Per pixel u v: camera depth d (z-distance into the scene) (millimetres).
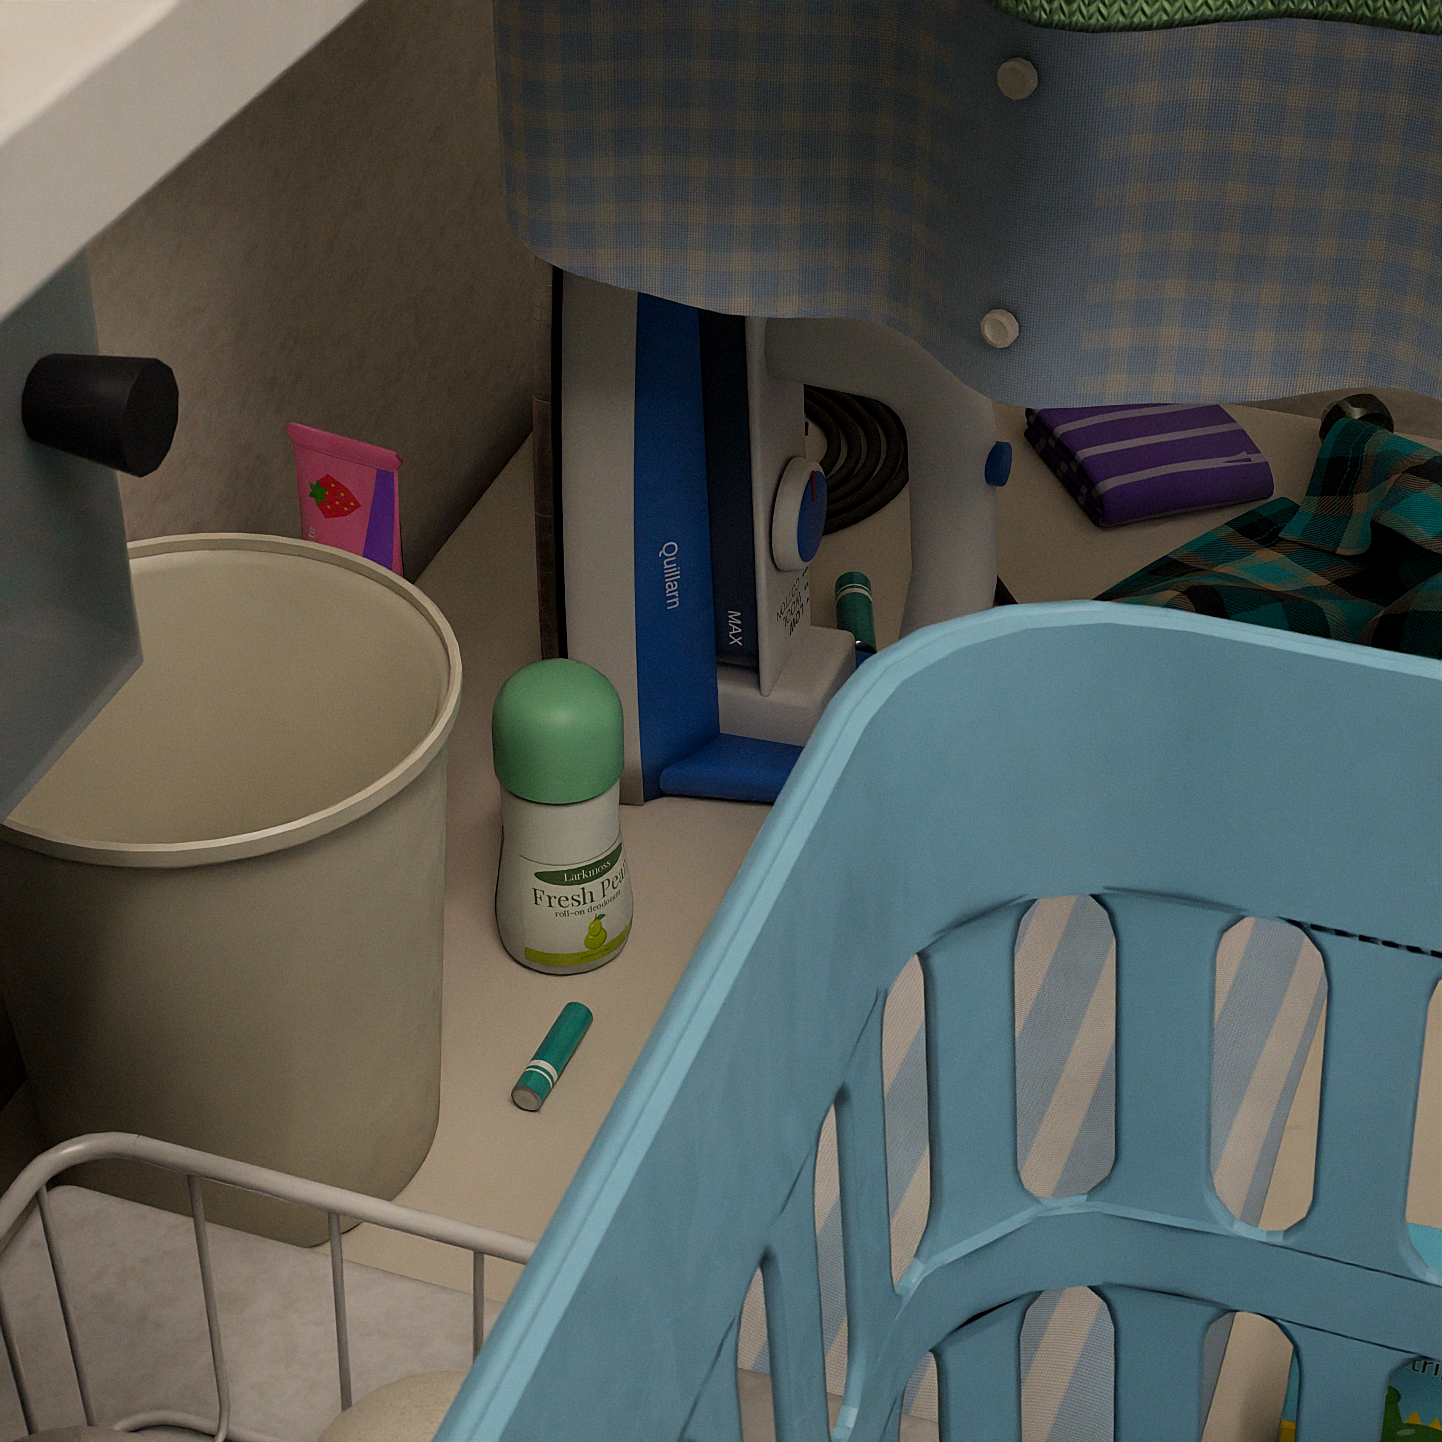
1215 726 494
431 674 813
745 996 421
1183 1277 554
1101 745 500
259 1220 832
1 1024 926
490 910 973
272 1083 798
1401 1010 509
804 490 979
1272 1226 858
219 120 300
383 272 1095
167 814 891
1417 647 1027
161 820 891
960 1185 536
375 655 845
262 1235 837
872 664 479
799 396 988
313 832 742
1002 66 726
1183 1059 529
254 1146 812
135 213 902
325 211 1035
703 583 987
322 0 318
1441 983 946
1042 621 489
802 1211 462
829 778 454
